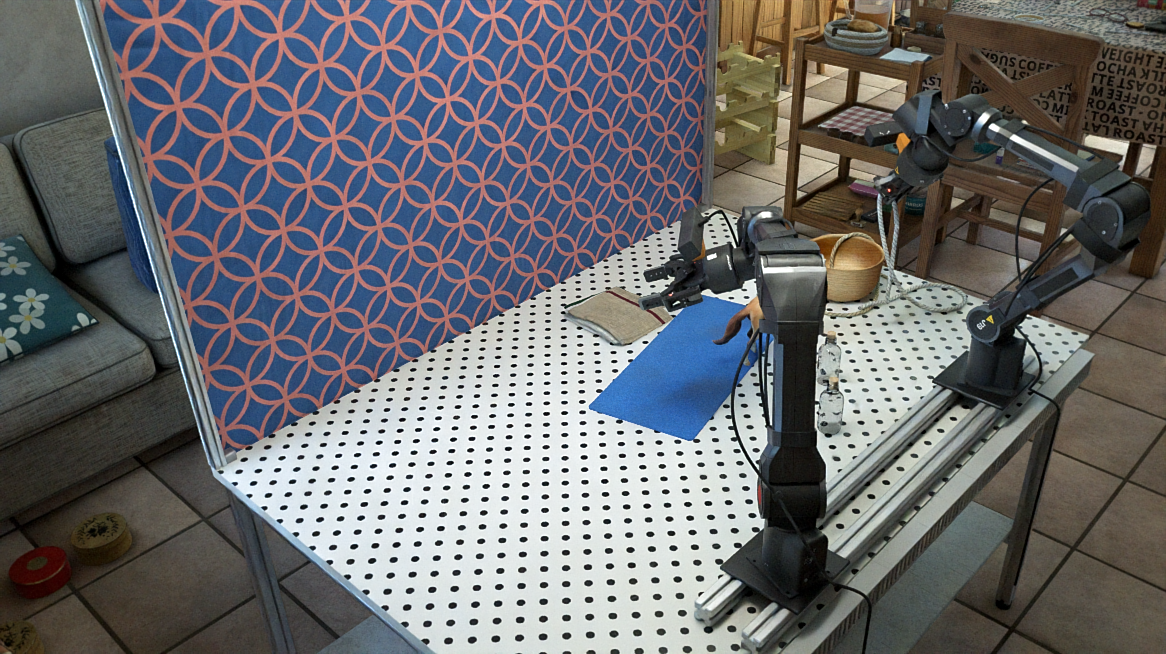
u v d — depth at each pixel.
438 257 1.909
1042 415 1.777
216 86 1.478
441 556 1.500
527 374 1.898
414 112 1.753
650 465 1.662
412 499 1.610
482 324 2.056
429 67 1.744
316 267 1.716
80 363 2.539
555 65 1.960
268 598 1.836
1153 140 3.321
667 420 1.760
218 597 2.419
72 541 2.513
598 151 2.136
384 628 2.021
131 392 2.674
